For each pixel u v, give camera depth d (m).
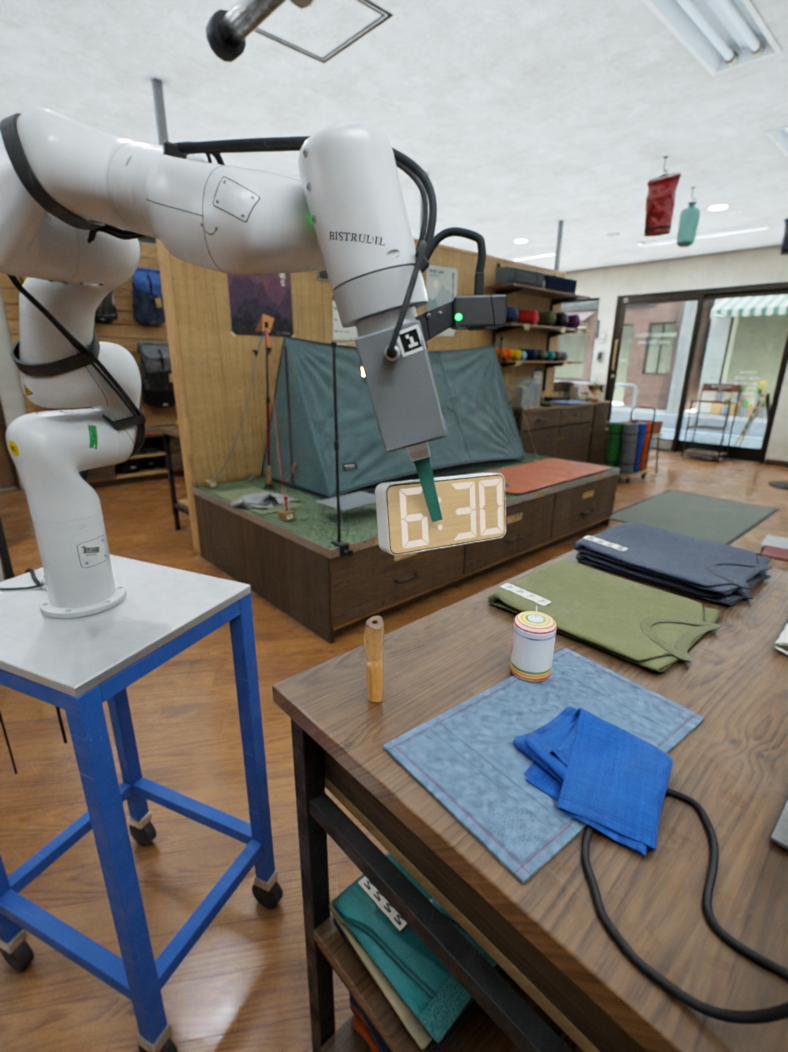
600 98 2.668
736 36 2.239
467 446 3.629
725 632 0.782
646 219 3.536
